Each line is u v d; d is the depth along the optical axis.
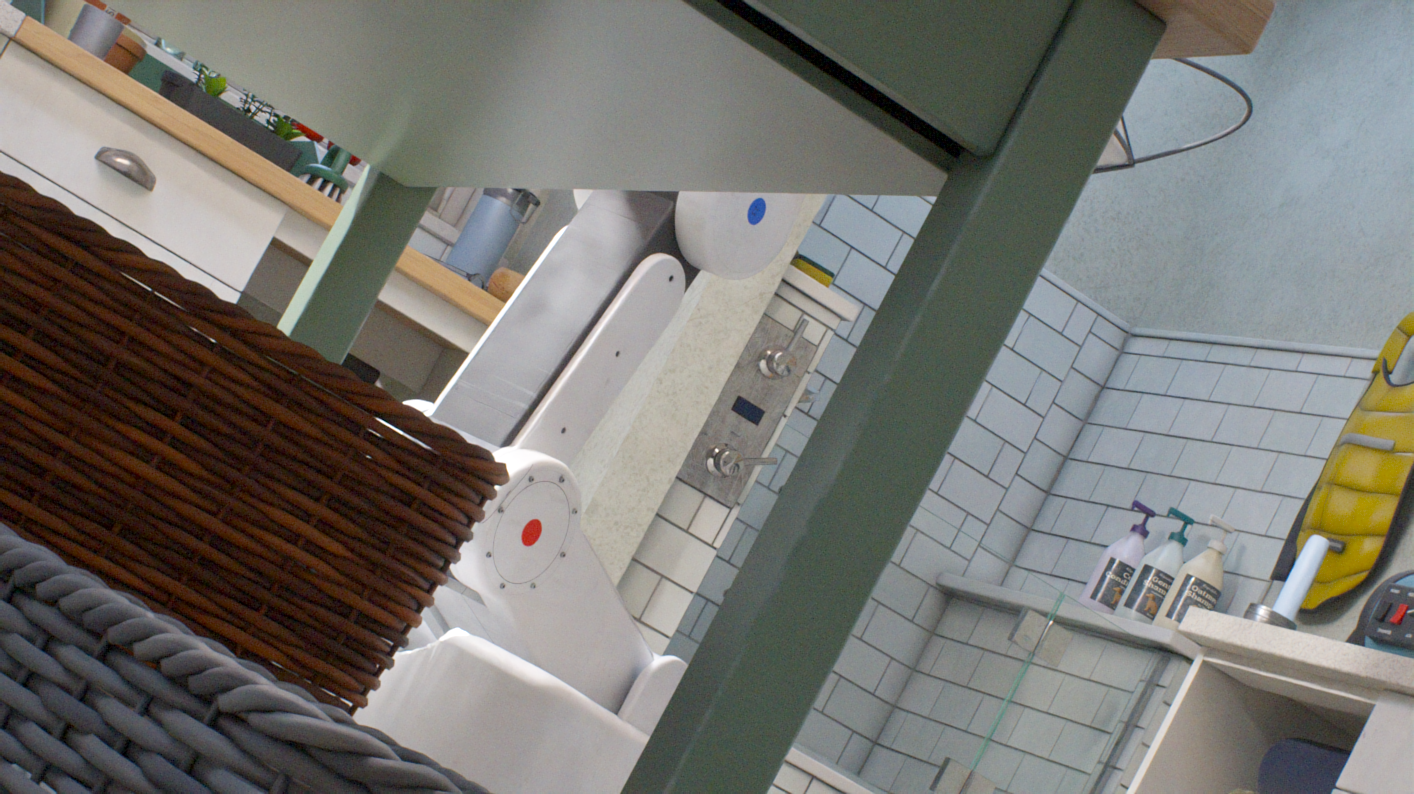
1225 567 5.455
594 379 3.369
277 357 1.917
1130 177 6.144
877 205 5.932
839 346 5.922
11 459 1.874
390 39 2.470
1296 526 5.277
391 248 3.110
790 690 1.909
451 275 4.983
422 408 3.389
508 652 3.162
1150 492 5.790
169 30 2.944
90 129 4.784
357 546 1.940
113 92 4.764
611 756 3.278
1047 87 1.947
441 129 2.723
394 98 2.697
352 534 1.941
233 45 2.848
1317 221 5.793
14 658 1.296
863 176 2.110
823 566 1.912
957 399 1.938
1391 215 5.589
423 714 3.140
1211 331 5.917
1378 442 5.117
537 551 3.332
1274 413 5.576
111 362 1.887
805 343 4.975
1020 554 6.078
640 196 3.423
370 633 1.949
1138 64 1.970
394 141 2.898
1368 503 5.089
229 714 1.139
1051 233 1.955
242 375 1.911
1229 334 5.857
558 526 3.345
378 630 1.953
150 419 1.895
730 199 3.390
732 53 1.979
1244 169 6.118
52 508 1.887
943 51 1.931
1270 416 5.577
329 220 4.904
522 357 3.366
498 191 5.471
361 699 1.958
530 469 3.282
